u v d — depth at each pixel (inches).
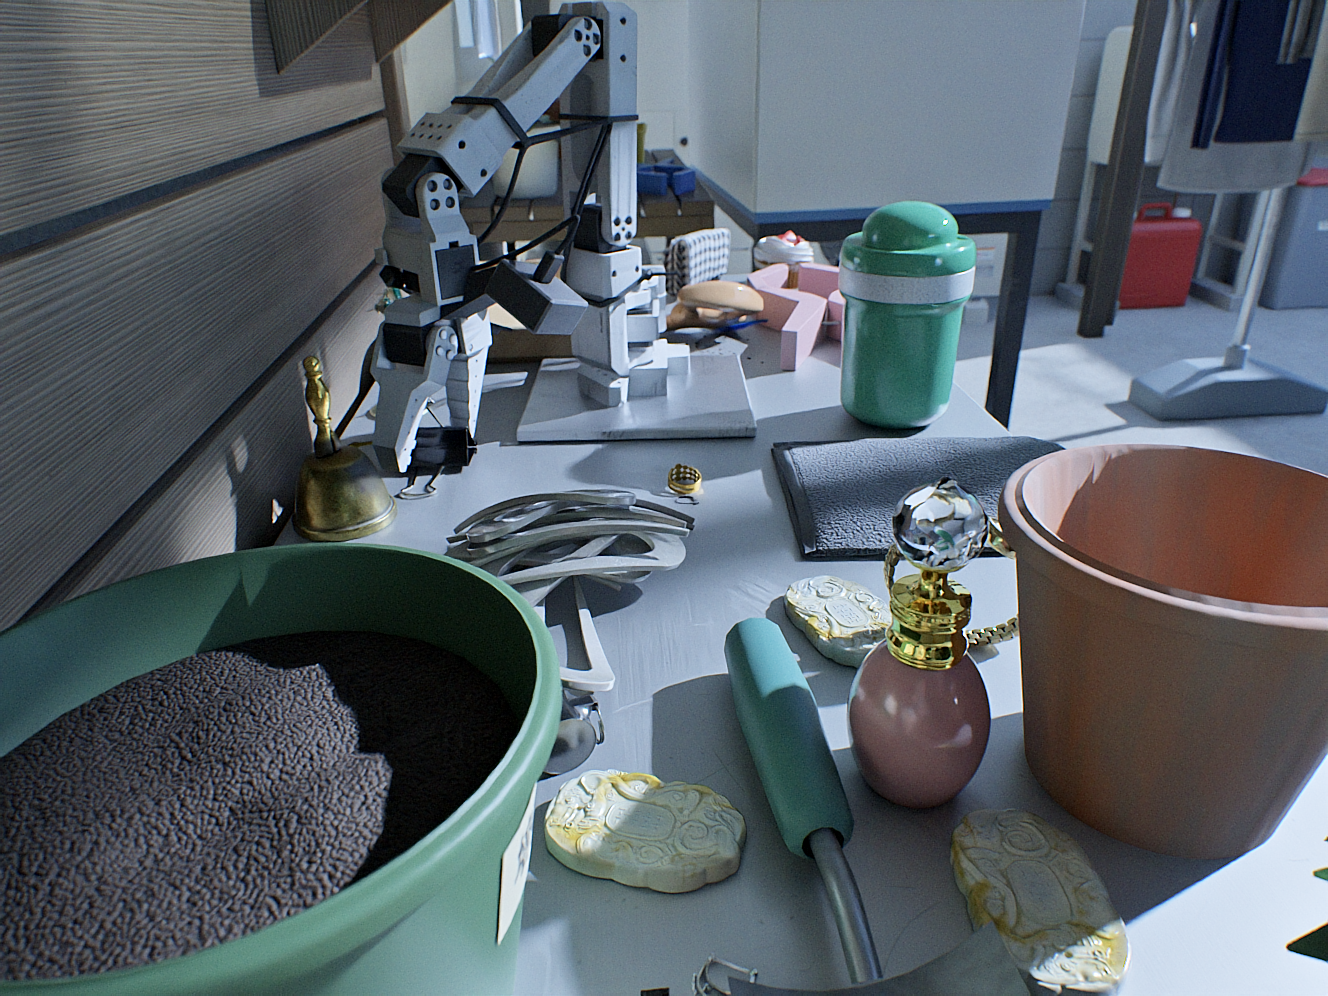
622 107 23.62
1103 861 12.40
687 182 66.89
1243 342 110.12
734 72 74.79
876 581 18.80
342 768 9.80
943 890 12.02
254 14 23.34
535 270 21.04
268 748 9.90
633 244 84.82
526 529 18.79
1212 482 13.88
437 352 21.94
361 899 6.95
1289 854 12.48
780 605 18.07
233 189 21.29
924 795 12.88
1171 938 11.36
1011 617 17.56
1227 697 10.79
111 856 8.82
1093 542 14.35
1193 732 11.22
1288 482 13.26
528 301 20.80
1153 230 148.92
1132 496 14.22
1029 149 72.33
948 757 12.50
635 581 18.18
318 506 20.56
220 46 21.06
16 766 9.89
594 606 18.16
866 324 24.61
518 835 8.97
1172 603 10.33
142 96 17.27
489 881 8.57
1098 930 11.12
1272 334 140.17
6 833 9.06
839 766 14.07
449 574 11.31
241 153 21.91
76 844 8.77
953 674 12.49
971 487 21.88
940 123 70.66
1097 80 149.56
